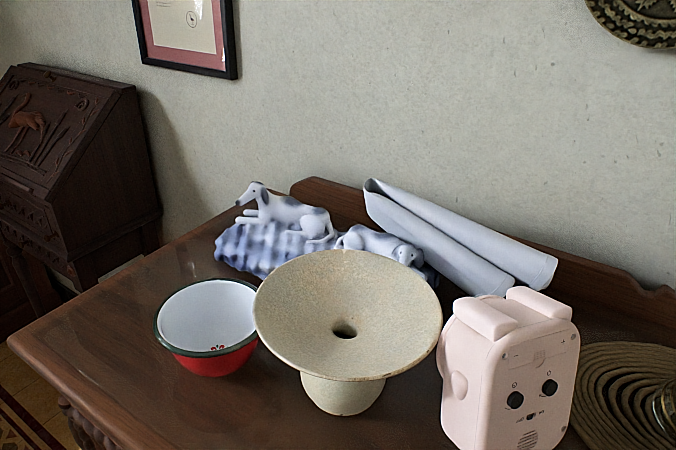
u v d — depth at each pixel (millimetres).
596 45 503
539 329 326
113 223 1017
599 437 410
